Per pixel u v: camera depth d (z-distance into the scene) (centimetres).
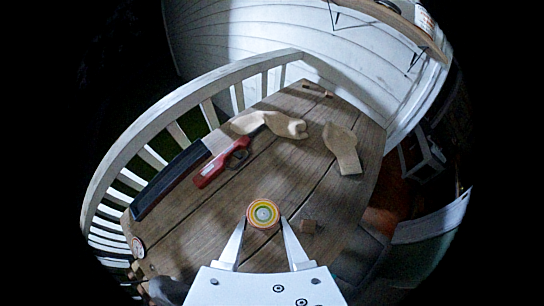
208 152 28.6
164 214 20.5
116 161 15.0
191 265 15.0
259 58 36.9
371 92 36.7
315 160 30.4
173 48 174.9
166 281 7.2
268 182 27.1
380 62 26.8
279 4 33.8
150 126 20.8
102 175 11.2
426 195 81.6
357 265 58.3
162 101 24.2
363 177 27.7
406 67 19.4
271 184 26.9
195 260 16.0
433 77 10.8
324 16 28.4
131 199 24.9
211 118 37.6
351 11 20.1
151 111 22.3
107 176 12.7
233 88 37.5
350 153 31.4
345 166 29.2
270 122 34.4
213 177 26.0
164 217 20.1
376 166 29.5
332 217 22.7
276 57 38.0
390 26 14.1
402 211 80.1
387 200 91.1
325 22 30.1
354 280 48.7
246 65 33.2
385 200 91.5
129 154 18.2
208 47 92.4
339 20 26.2
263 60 35.8
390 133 38.7
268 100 42.3
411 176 93.5
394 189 97.0
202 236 19.5
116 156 14.8
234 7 45.0
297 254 9.8
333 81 46.1
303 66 51.4
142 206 19.9
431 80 12.2
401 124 31.3
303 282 5.3
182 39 119.2
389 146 40.7
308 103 42.5
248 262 17.4
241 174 27.9
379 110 37.7
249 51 67.3
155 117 21.1
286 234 13.8
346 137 33.0
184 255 16.1
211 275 5.5
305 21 34.4
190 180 26.1
